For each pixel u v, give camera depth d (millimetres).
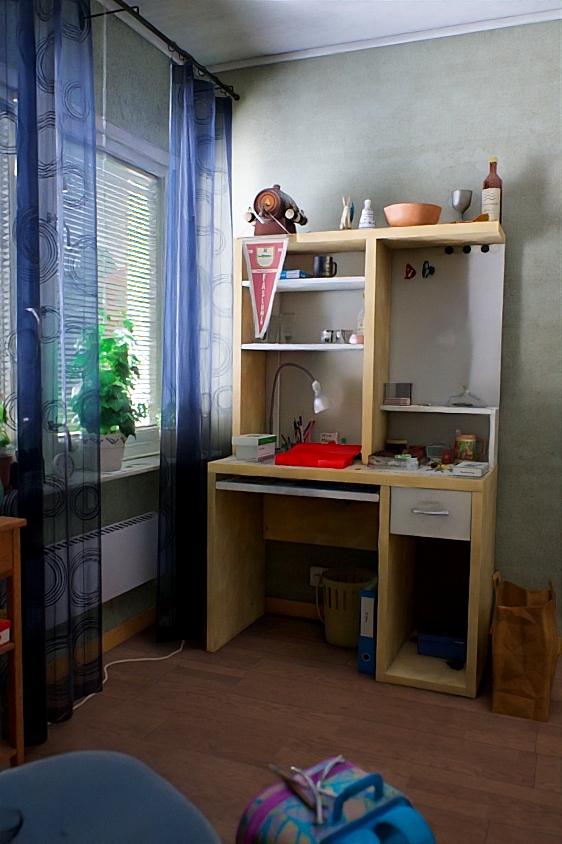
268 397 3195
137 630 3023
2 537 1815
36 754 2061
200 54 3133
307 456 2734
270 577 3304
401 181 2967
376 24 2838
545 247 2774
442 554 2957
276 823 1150
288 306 3152
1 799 1094
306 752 2096
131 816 1056
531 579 2870
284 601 3272
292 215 2836
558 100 2723
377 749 2117
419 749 2120
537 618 2290
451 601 2955
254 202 2875
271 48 3066
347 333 2974
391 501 2527
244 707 2373
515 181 2800
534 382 2820
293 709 2364
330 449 2911
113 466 2575
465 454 2796
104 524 2799
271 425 3105
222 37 2969
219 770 1994
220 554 2846
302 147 3118
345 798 1142
